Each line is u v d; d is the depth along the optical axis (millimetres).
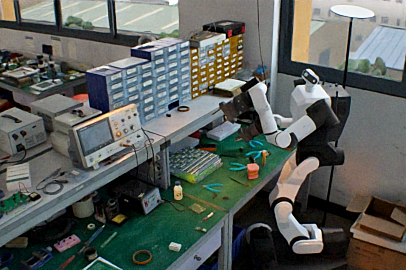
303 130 1999
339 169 3213
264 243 2794
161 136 2215
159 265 1778
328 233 2639
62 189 1738
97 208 2169
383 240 2607
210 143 2847
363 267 2762
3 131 1951
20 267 1721
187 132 2381
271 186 3476
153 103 2400
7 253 1796
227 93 2753
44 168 1902
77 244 1897
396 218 2562
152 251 1862
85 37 4446
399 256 2571
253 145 2814
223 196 2256
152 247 1888
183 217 2101
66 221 2059
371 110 2885
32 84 4266
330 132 2248
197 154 2576
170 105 2623
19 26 5184
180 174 2418
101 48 4350
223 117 3112
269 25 2998
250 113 3095
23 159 1972
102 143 1901
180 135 2330
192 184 2371
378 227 2536
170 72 2550
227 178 2428
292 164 2497
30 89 4115
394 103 2765
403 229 2499
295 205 3519
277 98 3316
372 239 2660
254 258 2678
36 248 1860
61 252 1842
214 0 3192
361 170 3101
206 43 2628
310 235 2776
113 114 1947
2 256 1783
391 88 2744
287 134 1957
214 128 2987
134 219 2084
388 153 2921
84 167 1913
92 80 2112
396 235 2447
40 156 2012
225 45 3072
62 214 2114
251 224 3290
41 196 1686
